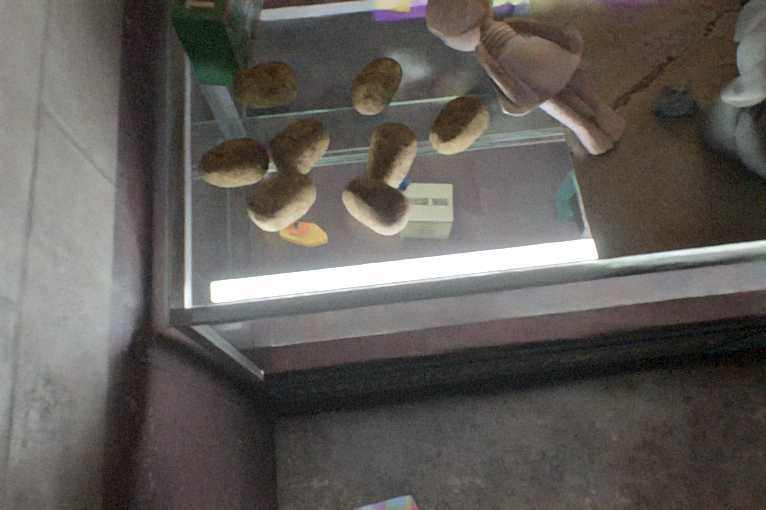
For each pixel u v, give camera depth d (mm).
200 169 780
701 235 795
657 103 847
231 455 1115
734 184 823
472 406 1640
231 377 1186
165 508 751
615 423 1626
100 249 645
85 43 667
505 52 825
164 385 797
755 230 798
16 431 458
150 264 796
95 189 650
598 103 833
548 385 1661
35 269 511
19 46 526
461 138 794
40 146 543
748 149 762
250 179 784
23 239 498
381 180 783
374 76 806
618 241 791
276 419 1624
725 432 1619
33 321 499
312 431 1613
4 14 508
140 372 719
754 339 1525
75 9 651
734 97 701
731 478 1578
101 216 658
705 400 1649
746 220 803
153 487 719
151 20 922
